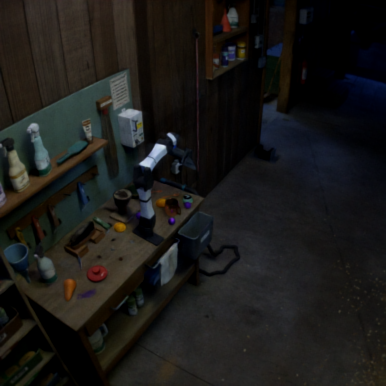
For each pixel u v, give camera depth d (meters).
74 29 1.711
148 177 1.870
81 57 1.826
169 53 2.484
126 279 1.886
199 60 2.858
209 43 2.835
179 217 2.272
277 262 3.112
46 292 1.805
